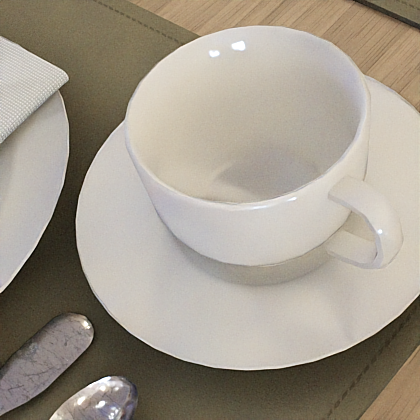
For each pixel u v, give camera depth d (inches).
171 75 13.96
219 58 14.24
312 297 13.35
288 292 13.49
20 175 15.62
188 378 13.62
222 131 15.02
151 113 13.82
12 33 18.98
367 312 12.99
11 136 16.30
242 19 18.30
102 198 14.96
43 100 16.23
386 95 15.34
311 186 11.97
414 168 14.39
